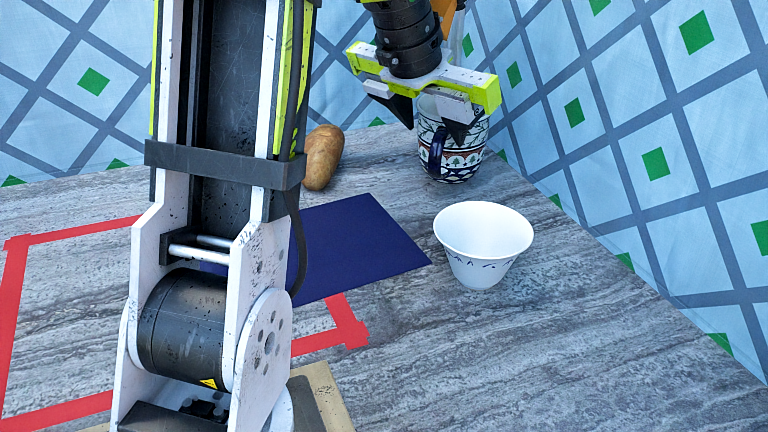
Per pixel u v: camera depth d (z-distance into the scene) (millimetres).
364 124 833
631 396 448
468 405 440
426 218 646
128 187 696
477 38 760
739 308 466
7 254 588
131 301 283
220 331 275
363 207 663
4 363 471
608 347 489
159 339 282
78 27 636
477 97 553
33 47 631
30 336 496
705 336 501
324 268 572
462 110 567
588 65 574
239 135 306
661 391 452
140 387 306
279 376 320
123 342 287
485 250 570
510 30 687
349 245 603
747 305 459
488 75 549
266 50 262
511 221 551
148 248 283
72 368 467
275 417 321
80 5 626
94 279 557
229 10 296
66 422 426
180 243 302
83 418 429
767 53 404
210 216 318
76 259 582
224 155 272
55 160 702
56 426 423
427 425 425
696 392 451
